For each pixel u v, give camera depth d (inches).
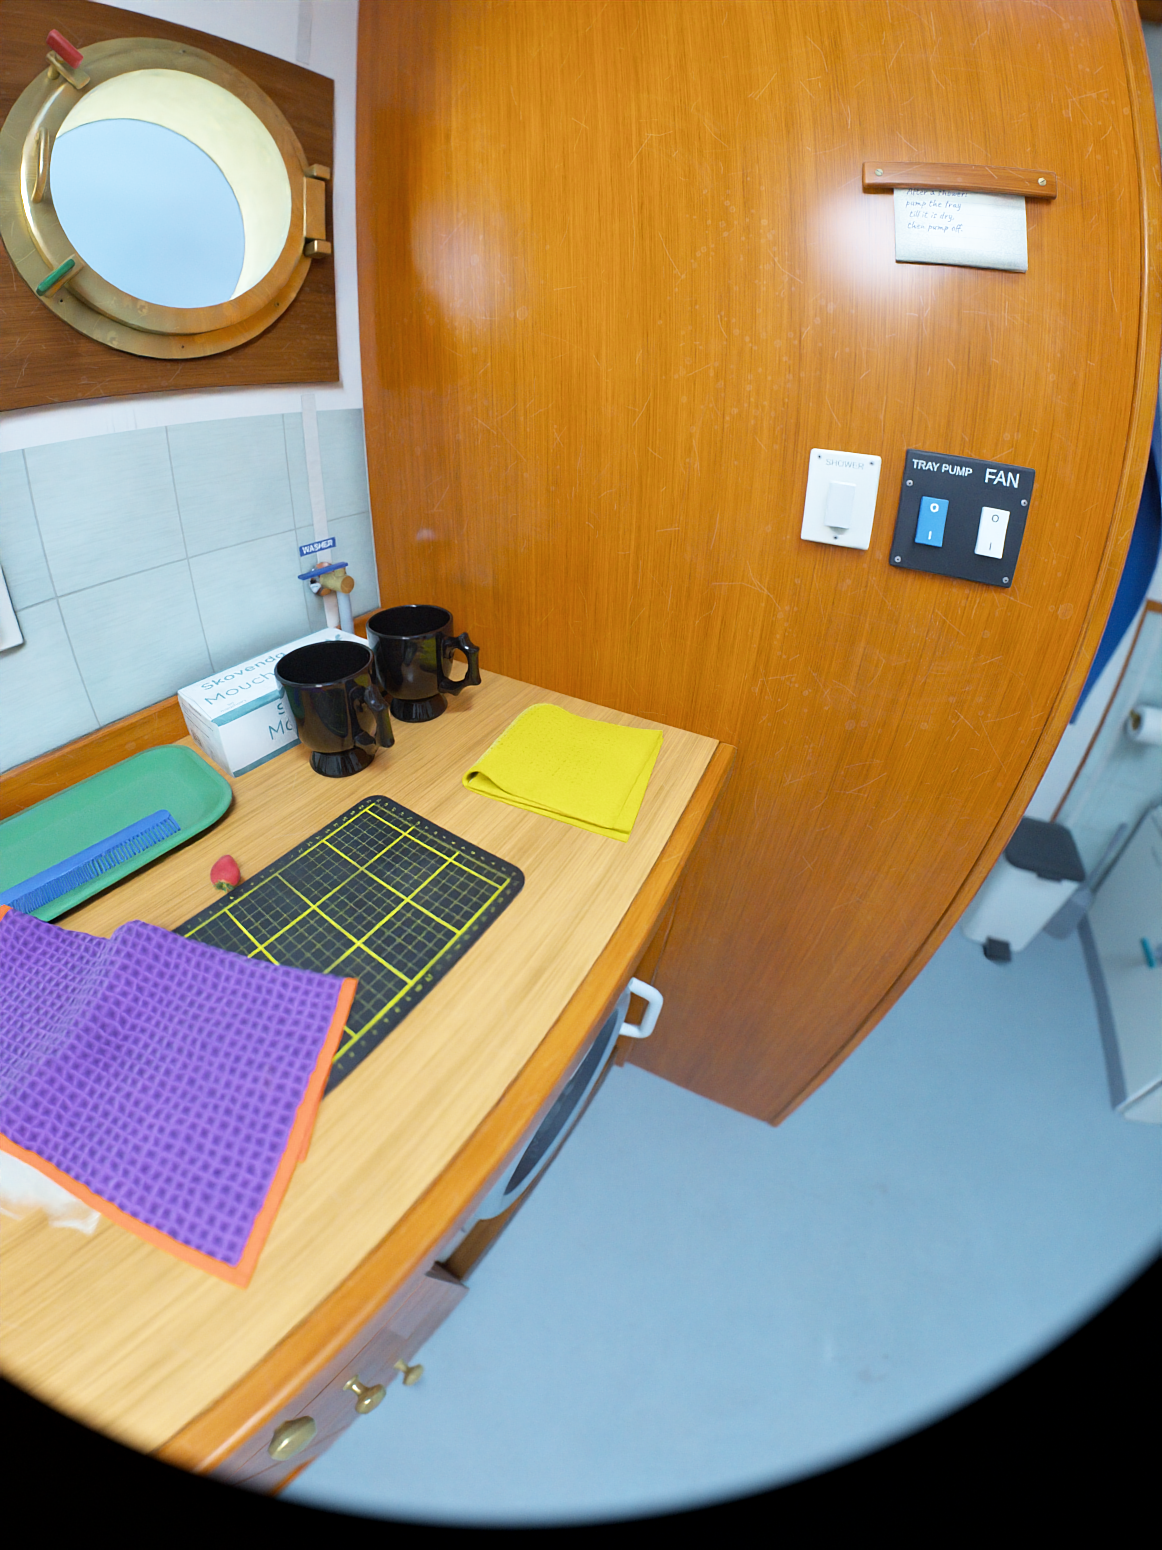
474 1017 10.53
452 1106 8.44
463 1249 18.57
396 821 16.92
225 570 22.37
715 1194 22.52
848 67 9.96
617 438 19.55
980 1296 10.26
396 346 24.25
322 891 13.94
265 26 15.09
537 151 16.88
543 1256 19.82
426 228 20.98
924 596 14.71
